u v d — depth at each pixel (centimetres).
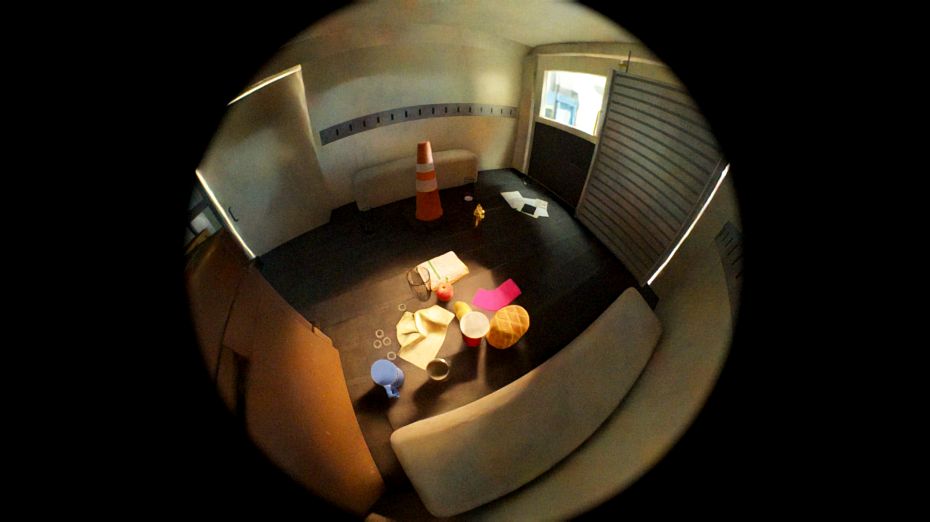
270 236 109.5
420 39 59.1
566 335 65.3
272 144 66.5
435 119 114.8
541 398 31.1
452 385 54.1
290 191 100.8
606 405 26.4
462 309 69.3
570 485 11.5
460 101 109.9
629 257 86.9
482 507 14.7
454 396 51.3
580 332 65.5
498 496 15.2
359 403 45.2
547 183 147.4
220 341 9.6
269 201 92.0
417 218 109.5
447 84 95.4
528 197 134.7
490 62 88.0
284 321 31.2
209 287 10.1
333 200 122.7
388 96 86.5
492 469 20.0
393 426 41.5
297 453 11.6
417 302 75.7
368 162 118.1
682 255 53.0
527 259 92.6
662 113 33.3
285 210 107.2
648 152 51.8
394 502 19.4
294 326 35.2
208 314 8.8
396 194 121.3
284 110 56.1
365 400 46.5
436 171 122.7
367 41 47.1
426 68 79.9
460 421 28.7
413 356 59.9
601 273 86.7
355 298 75.4
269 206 94.4
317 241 100.2
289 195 102.2
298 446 13.1
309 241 100.4
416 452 22.5
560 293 78.9
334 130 84.5
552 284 82.4
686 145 30.3
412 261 90.3
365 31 39.7
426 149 82.0
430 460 21.4
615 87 46.9
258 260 26.2
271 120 54.2
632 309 44.1
